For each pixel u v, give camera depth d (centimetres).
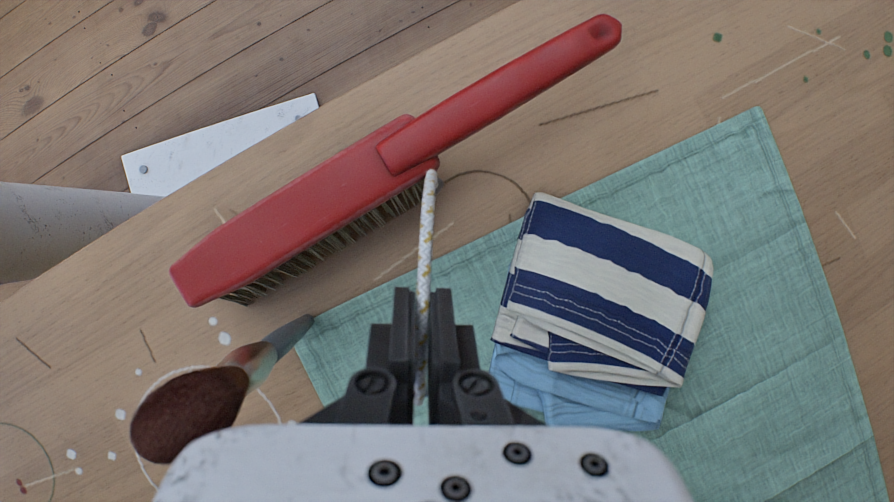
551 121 34.1
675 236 34.6
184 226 33.7
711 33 34.1
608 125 34.2
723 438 35.5
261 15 118.3
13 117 117.3
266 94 119.3
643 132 34.3
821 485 36.1
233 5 117.9
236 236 27.9
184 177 118.5
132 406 34.2
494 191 34.2
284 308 34.2
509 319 33.5
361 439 9.8
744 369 35.3
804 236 34.9
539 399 34.5
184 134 118.0
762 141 34.5
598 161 34.4
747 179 34.6
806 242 35.0
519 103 27.2
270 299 34.1
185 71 118.4
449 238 34.3
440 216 34.2
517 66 26.6
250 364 19.9
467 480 9.0
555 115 34.1
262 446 9.5
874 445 36.1
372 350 15.3
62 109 117.8
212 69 118.6
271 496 8.5
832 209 35.1
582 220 32.4
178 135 119.1
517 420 13.1
